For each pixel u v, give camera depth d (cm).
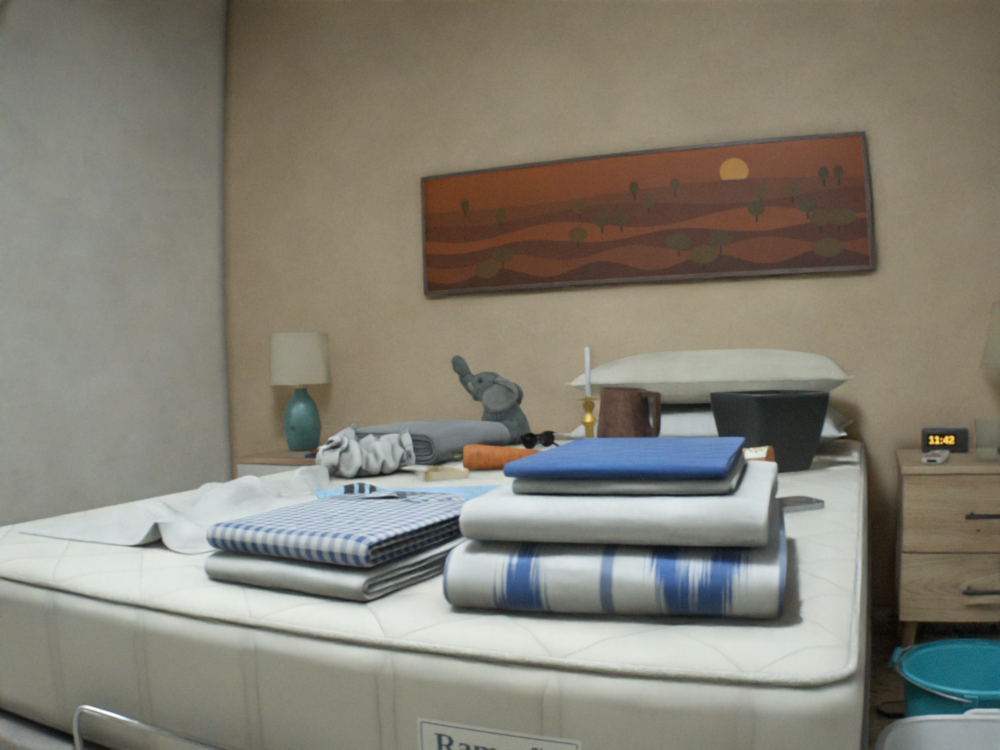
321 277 308.7
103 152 270.0
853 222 233.3
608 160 261.9
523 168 273.3
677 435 208.5
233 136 324.1
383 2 295.5
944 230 225.4
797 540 110.1
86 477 262.9
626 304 264.2
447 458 215.4
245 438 325.3
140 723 90.3
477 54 281.4
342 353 306.0
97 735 97.6
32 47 240.2
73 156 258.2
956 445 214.6
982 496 189.1
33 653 101.1
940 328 227.0
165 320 298.1
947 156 223.9
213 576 98.7
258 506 143.9
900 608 197.5
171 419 299.9
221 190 325.6
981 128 219.4
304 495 161.6
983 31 217.1
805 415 171.1
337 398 307.4
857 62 232.8
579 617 81.9
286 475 198.9
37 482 244.7
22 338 241.1
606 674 71.1
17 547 116.1
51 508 249.2
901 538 199.1
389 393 298.7
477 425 230.7
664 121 257.1
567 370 272.5
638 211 258.8
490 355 283.0
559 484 85.4
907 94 227.5
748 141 244.1
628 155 259.1
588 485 84.4
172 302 301.4
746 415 171.5
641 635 75.3
